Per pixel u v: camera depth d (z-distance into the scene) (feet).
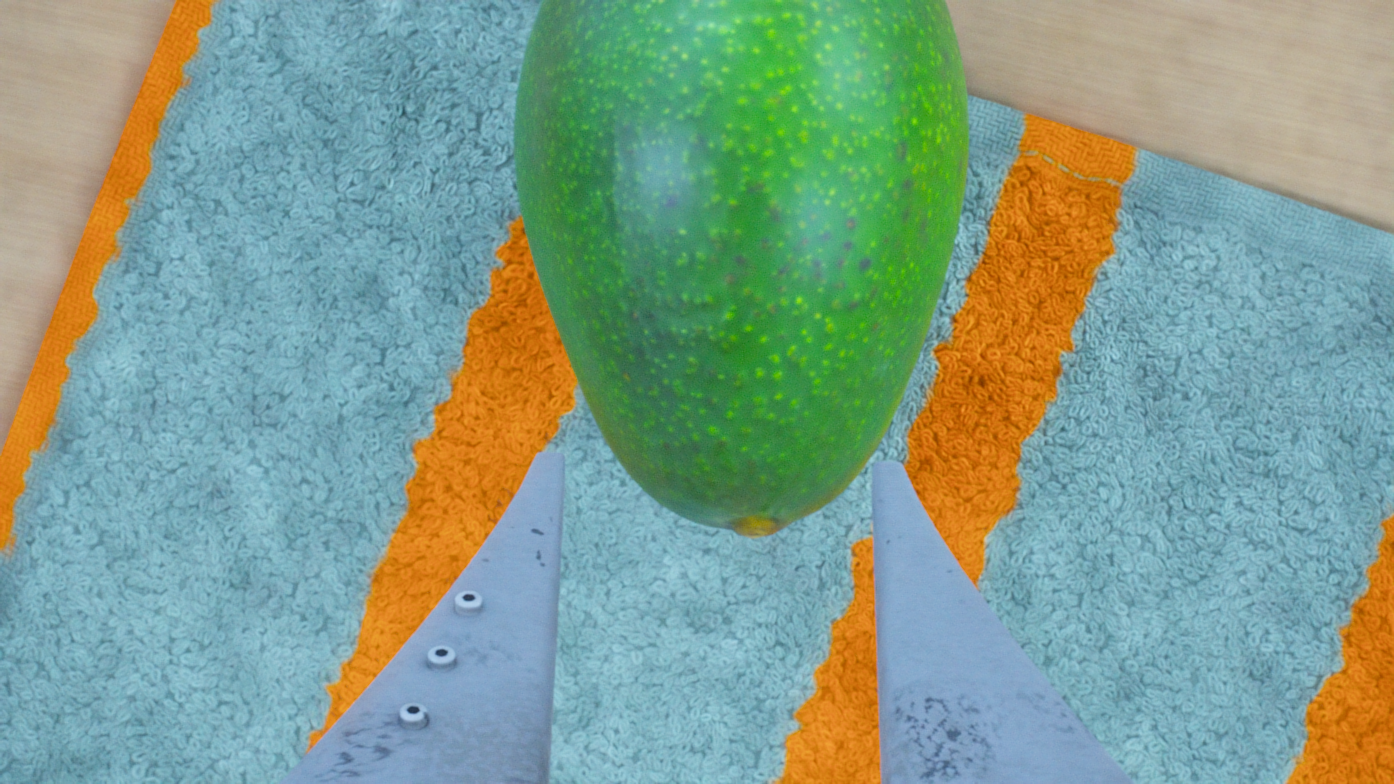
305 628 2.128
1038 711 1.668
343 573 2.126
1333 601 2.106
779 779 2.122
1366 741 2.109
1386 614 2.106
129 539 2.129
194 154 2.118
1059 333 2.105
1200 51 2.109
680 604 2.120
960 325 2.107
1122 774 1.639
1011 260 2.104
